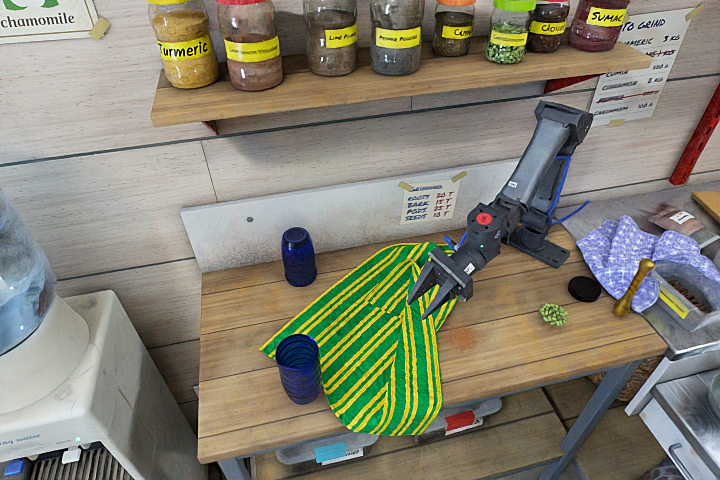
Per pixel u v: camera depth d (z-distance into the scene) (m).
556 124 0.877
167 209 1.043
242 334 1.022
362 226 1.189
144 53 0.820
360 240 1.220
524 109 1.091
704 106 1.219
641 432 1.517
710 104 1.209
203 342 1.008
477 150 1.139
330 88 0.758
